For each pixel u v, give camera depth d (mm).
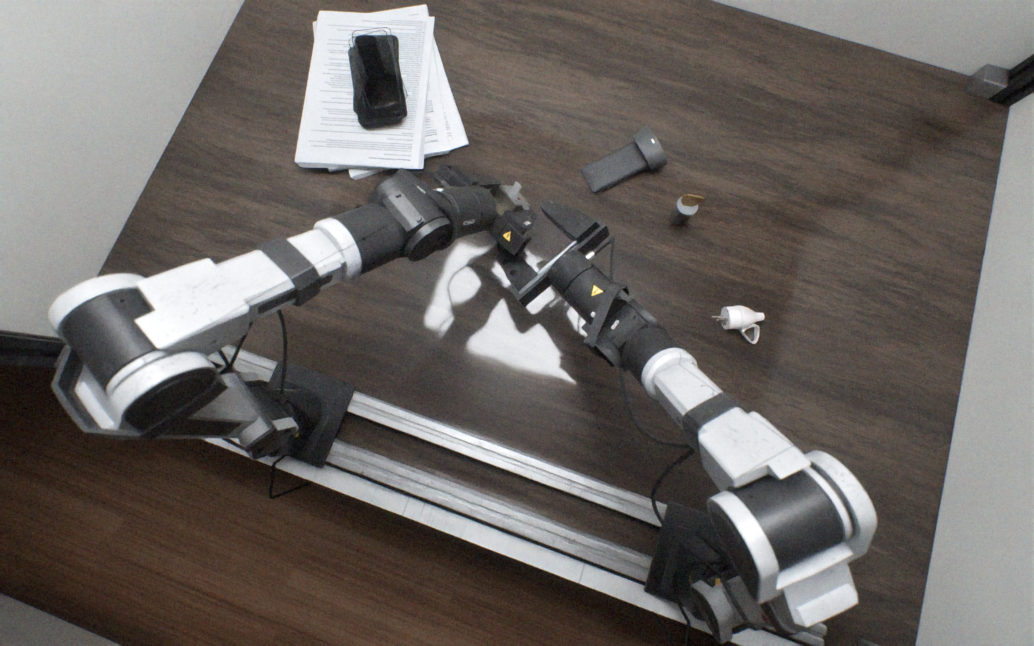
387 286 789
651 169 805
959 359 763
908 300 782
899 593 699
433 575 1386
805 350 767
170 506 1424
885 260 795
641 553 706
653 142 787
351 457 710
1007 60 810
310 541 1405
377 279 791
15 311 691
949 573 672
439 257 798
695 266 794
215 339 347
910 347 767
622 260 796
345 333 774
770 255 797
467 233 550
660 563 674
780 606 358
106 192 762
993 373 709
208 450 1455
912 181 821
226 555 1398
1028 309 689
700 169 827
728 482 356
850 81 858
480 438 717
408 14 864
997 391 693
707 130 841
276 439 575
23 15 587
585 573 708
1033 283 695
